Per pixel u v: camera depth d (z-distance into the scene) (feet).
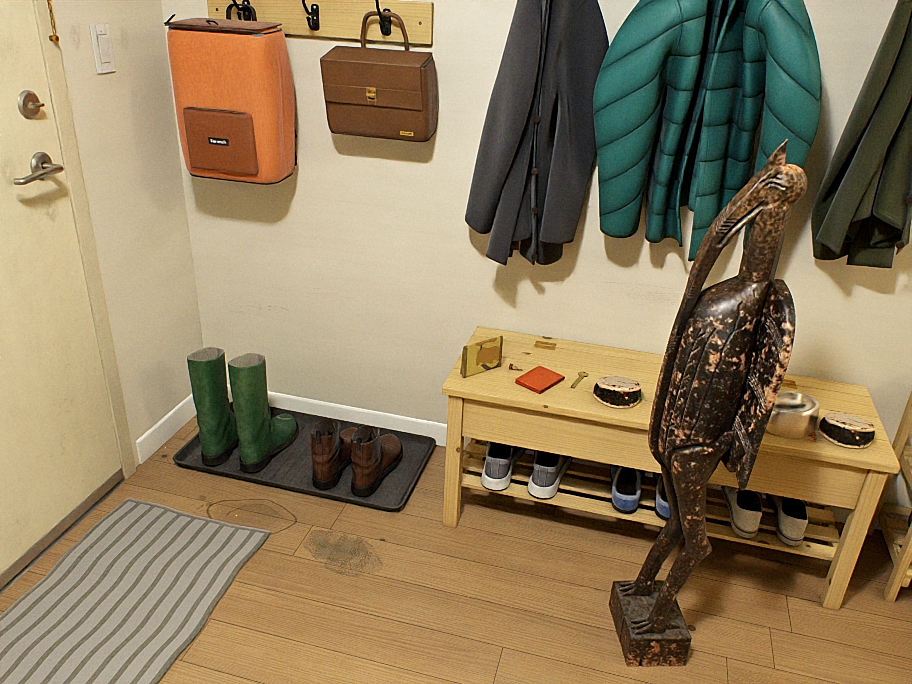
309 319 8.014
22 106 5.577
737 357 4.612
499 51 6.365
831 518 6.744
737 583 6.572
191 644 5.757
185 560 6.520
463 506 7.340
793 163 5.494
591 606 6.266
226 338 8.412
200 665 5.592
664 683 5.622
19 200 5.709
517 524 7.139
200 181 7.651
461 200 7.011
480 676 5.609
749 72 5.509
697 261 4.599
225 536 6.793
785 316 4.418
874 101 5.349
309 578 6.413
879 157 5.407
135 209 7.058
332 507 7.245
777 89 5.287
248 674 5.540
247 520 7.030
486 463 6.883
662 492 6.894
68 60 5.997
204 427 7.495
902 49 5.232
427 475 7.754
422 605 6.199
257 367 7.197
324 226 7.499
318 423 7.435
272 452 7.814
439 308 7.551
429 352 7.798
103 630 5.822
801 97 5.229
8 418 5.932
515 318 7.378
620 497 6.619
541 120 5.969
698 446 4.914
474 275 7.298
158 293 7.596
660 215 6.174
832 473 5.852
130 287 7.161
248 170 6.654
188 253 7.993
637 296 6.958
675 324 4.793
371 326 7.849
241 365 7.421
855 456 5.715
